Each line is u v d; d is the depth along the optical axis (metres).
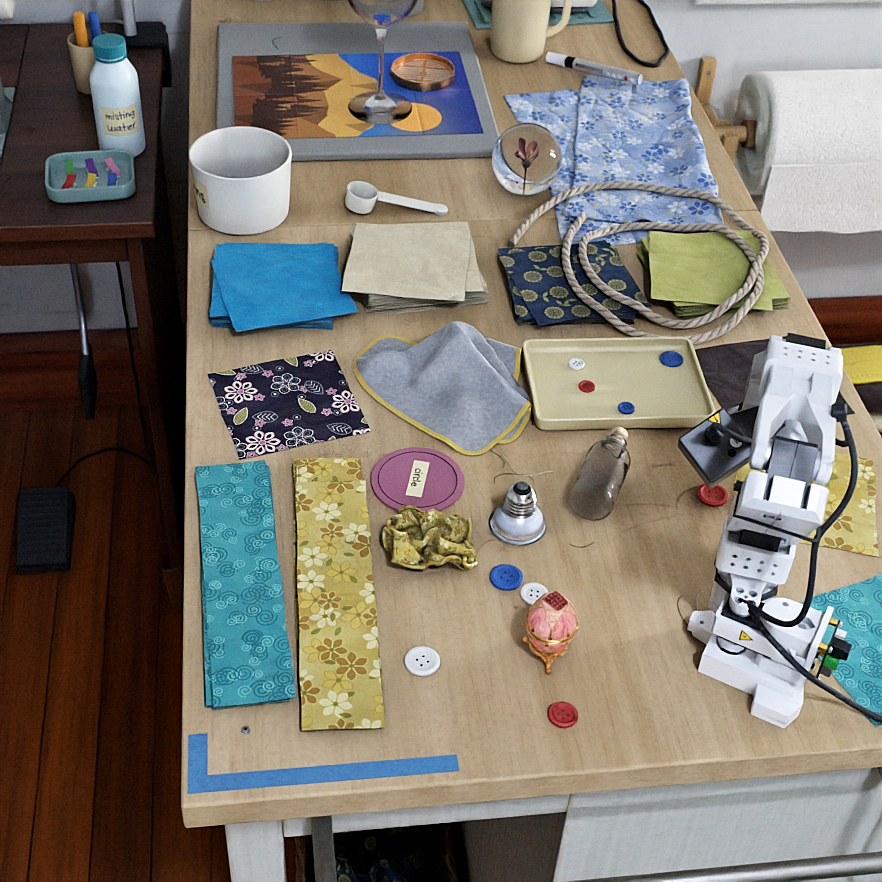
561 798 1.066
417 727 0.993
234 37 1.759
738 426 0.981
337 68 1.707
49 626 2.136
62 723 2.004
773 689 1.012
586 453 1.219
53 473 2.389
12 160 1.725
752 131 2.116
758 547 0.988
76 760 1.958
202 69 1.717
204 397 1.253
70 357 2.435
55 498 2.255
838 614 1.090
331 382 1.275
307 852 1.782
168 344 2.045
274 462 1.193
